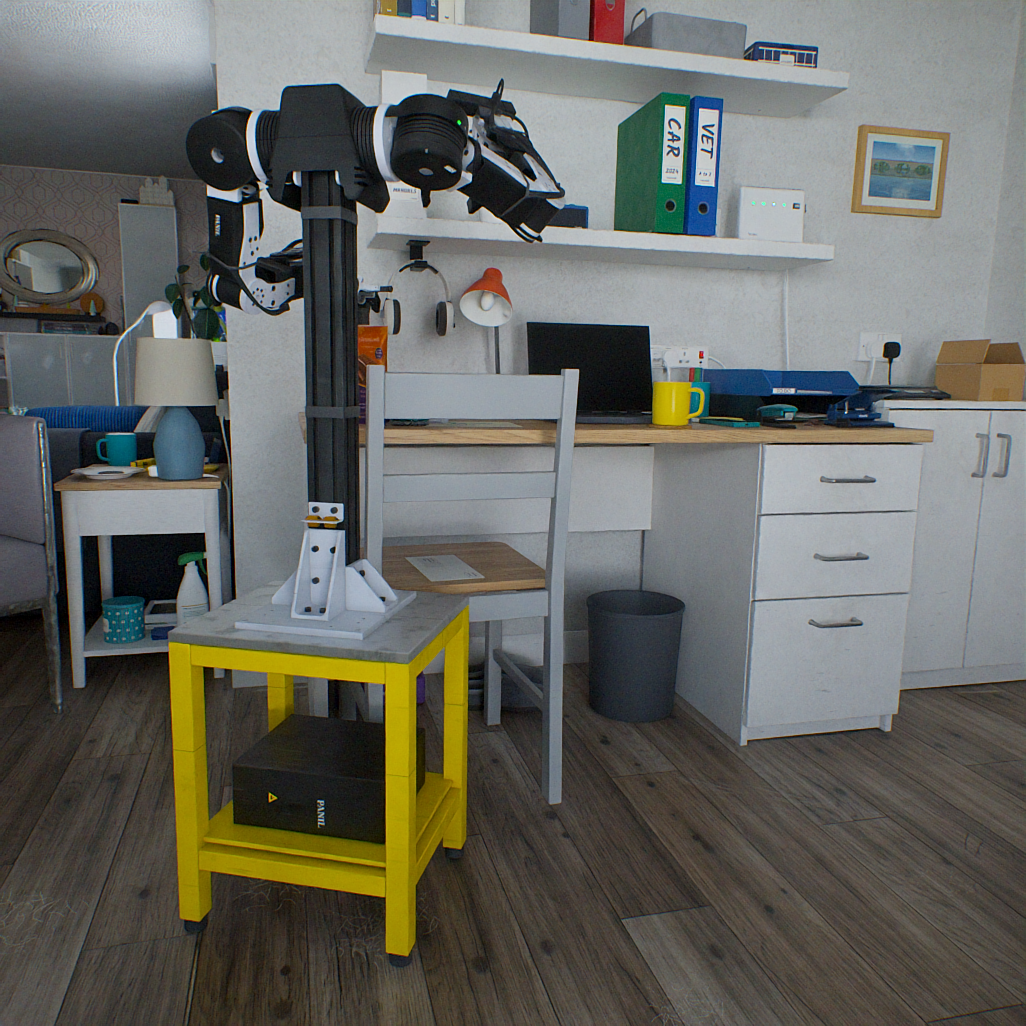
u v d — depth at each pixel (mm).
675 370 2477
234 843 1277
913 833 1626
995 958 1284
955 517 2252
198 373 2210
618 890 1425
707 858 1524
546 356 2143
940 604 2285
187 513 2265
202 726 1266
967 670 2408
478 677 2276
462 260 2270
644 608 2279
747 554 1937
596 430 1735
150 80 4373
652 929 1328
